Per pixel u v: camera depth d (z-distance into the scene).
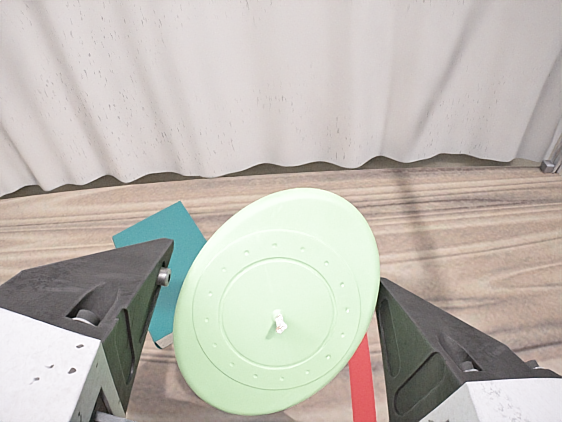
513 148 0.486
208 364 0.108
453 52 0.387
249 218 0.109
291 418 0.290
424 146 0.503
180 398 0.308
